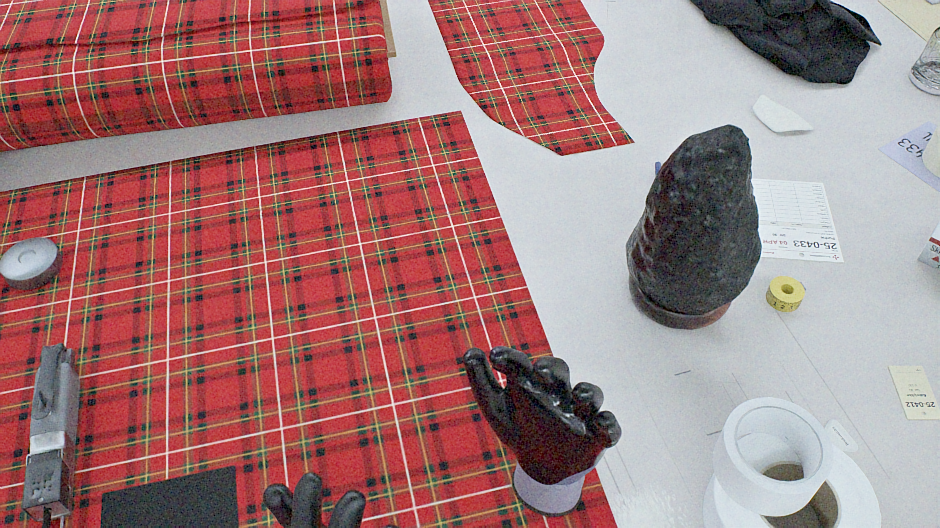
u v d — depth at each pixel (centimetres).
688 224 82.0
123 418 87.0
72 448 83.1
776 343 91.5
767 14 130.2
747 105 120.5
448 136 117.1
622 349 91.6
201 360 91.9
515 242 103.0
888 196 106.9
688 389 87.8
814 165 111.3
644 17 137.2
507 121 119.1
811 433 73.1
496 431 73.2
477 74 127.1
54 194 111.2
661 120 118.6
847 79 122.9
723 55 129.3
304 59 111.5
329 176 112.1
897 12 136.6
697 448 83.0
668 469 81.6
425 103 122.7
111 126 112.6
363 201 108.6
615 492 80.1
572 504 77.8
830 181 109.1
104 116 110.9
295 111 117.4
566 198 108.1
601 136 116.3
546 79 125.7
